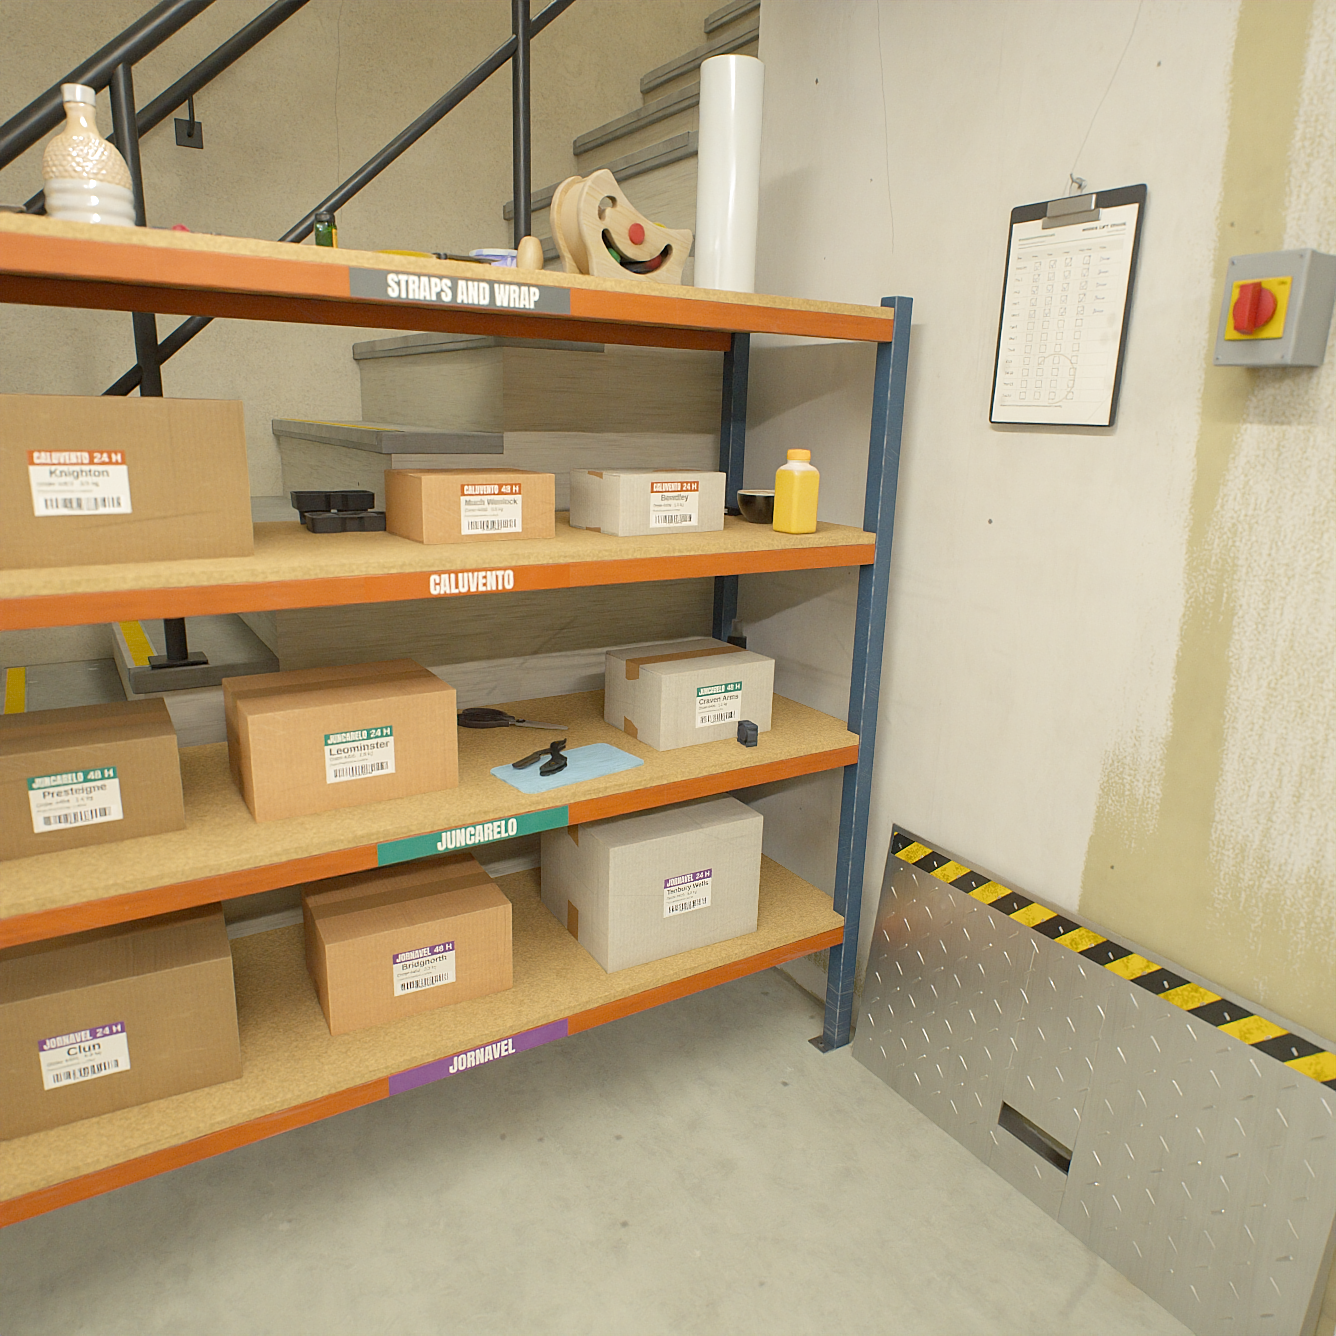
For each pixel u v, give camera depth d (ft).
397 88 8.501
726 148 5.424
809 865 7.115
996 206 5.161
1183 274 4.375
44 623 3.643
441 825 4.702
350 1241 5.011
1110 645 4.880
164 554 4.072
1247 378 4.194
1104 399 4.703
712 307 4.833
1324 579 4.025
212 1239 4.999
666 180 6.987
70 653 8.167
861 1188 5.450
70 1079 4.344
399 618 6.216
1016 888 5.474
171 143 7.734
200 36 7.675
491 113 8.962
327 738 4.653
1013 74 4.989
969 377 5.430
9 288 4.593
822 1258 4.991
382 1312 4.625
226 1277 4.785
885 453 5.643
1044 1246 5.102
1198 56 4.219
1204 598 4.455
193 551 4.131
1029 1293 4.825
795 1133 5.851
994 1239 5.137
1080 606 4.999
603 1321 4.612
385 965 5.099
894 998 6.245
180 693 5.634
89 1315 4.568
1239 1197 4.465
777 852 7.428
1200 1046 4.614
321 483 7.528
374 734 4.771
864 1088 6.260
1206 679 4.488
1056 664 5.157
